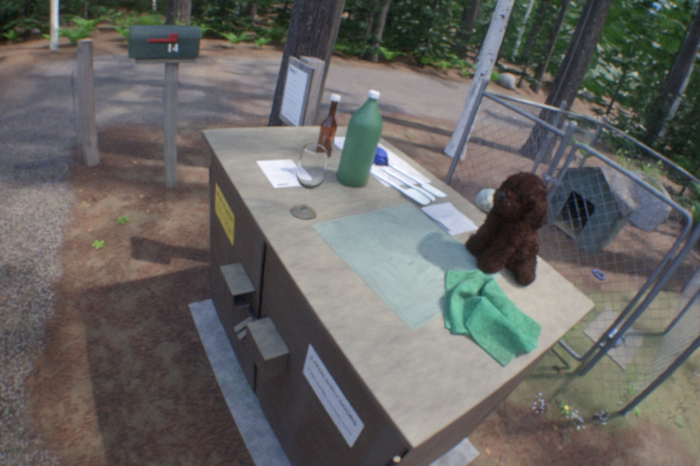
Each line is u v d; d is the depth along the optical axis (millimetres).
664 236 5052
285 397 1099
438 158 4747
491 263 940
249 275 1158
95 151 2658
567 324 863
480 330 750
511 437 1651
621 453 1626
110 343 1525
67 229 2030
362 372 621
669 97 9327
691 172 7310
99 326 1576
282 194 1041
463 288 813
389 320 741
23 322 1406
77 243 1965
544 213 843
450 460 1495
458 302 816
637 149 9608
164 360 1558
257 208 953
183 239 2284
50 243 1885
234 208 1179
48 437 1050
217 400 1482
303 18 2467
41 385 1210
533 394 1914
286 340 983
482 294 820
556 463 1547
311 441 993
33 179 2327
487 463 1509
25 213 2008
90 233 2071
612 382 2102
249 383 1475
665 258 1611
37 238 1877
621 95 37283
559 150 2045
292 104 1686
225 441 1339
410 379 631
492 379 668
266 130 1414
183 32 2061
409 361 665
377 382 610
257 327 1021
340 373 754
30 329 1396
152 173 2830
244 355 1436
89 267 1851
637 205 3684
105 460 1090
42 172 2433
